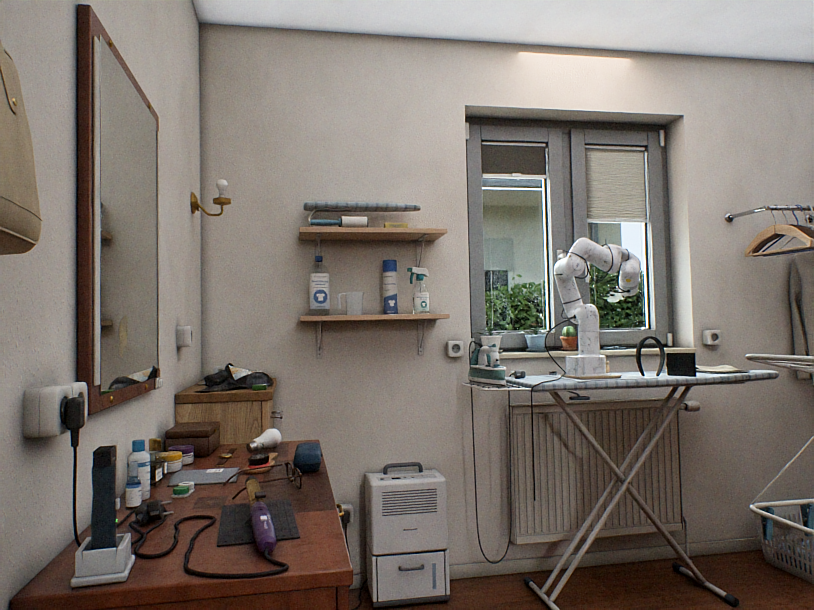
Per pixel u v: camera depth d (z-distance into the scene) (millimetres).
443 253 2788
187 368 2218
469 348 2637
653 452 2834
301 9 2550
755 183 3092
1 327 798
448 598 2490
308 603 876
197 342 2462
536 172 3058
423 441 2734
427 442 2737
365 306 2714
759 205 3090
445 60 2830
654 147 3147
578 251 2483
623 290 2583
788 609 2367
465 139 2831
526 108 2900
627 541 2885
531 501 2725
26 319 874
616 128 3134
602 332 3051
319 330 2579
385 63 2779
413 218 2770
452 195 2808
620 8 2598
